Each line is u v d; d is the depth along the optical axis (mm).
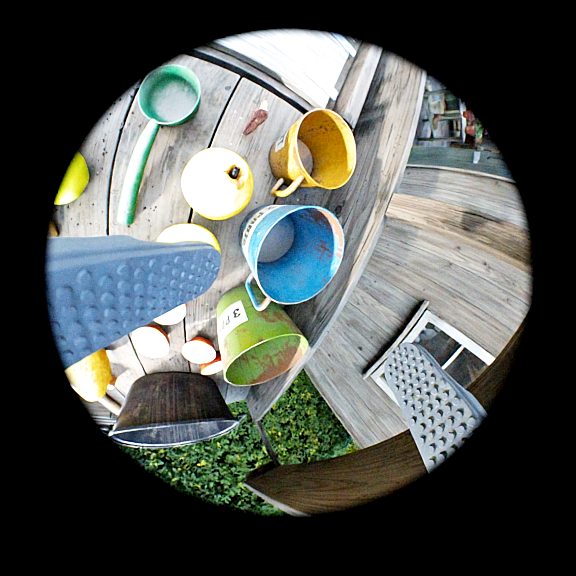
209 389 320
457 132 1816
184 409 211
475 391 60
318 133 166
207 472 436
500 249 65
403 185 731
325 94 153
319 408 1277
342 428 1076
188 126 120
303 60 105
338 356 1045
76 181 55
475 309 393
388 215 180
